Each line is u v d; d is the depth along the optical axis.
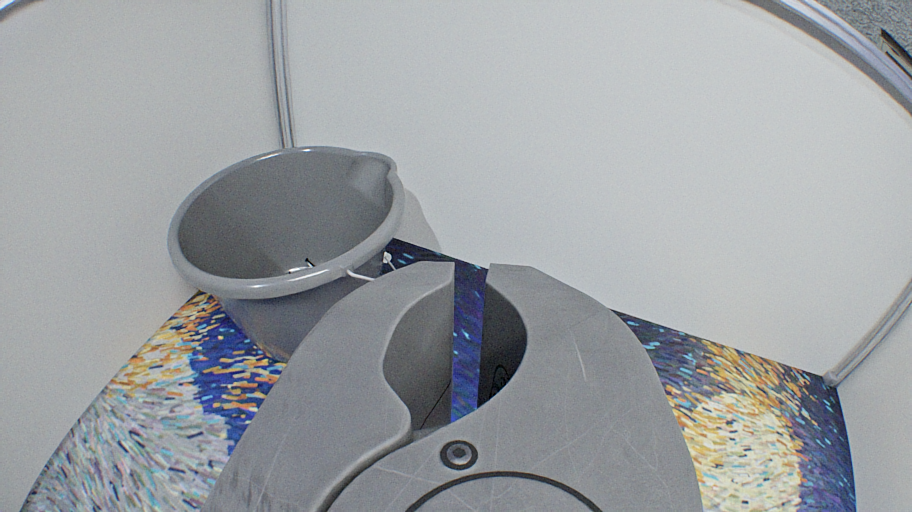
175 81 0.420
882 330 0.391
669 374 0.566
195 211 0.445
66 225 0.304
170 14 0.352
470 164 0.619
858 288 0.410
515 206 0.636
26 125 0.197
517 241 0.678
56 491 0.218
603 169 0.533
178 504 0.308
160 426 0.386
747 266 0.512
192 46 0.420
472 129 0.578
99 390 0.386
